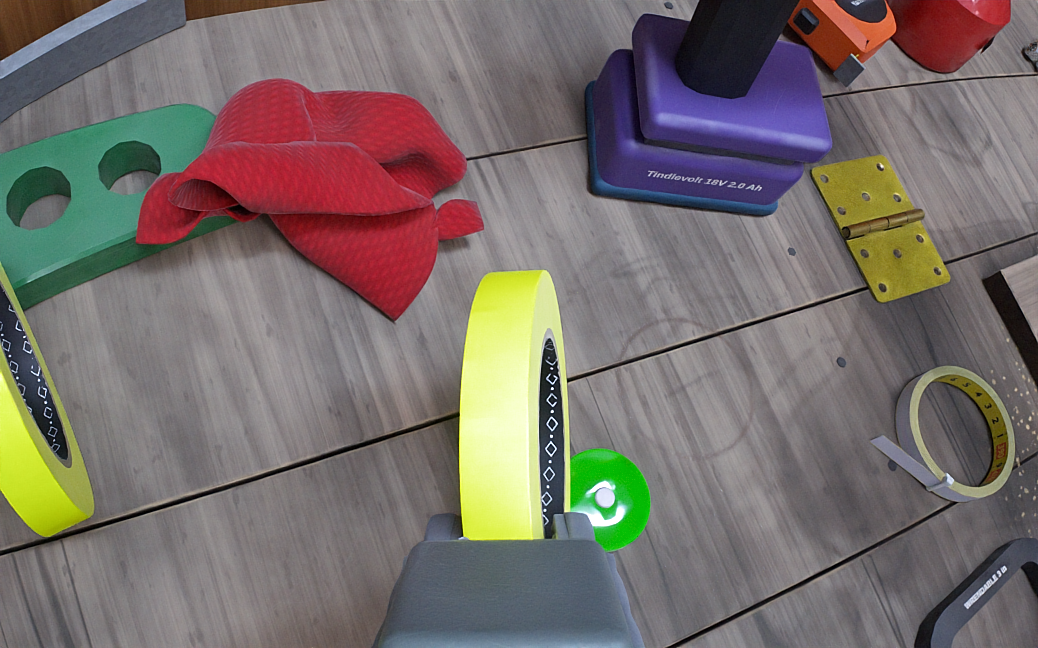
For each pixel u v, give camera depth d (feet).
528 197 1.446
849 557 1.399
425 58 1.497
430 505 1.195
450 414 1.259
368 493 1.176
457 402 1.265
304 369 1.215
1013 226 1.809
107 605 1.020
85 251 1.095
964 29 1.770
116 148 1.168
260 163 1.072
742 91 1.329
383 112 1.256
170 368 1.159
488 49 1.547
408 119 1.266
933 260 1.671
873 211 1.671
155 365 1.155
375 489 1.181
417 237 1.266
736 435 1.388
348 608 1.111
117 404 1.119
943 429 1.524
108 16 1.215
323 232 1.221
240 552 1.098
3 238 1.060
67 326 1.136
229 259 1.245
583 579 0.365
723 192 1.494
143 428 1.118
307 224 1.216
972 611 1.338
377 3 1.513
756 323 1.521
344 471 1.178
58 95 1.260
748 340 1.469
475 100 1.494
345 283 1.260
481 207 1.410
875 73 1.859
